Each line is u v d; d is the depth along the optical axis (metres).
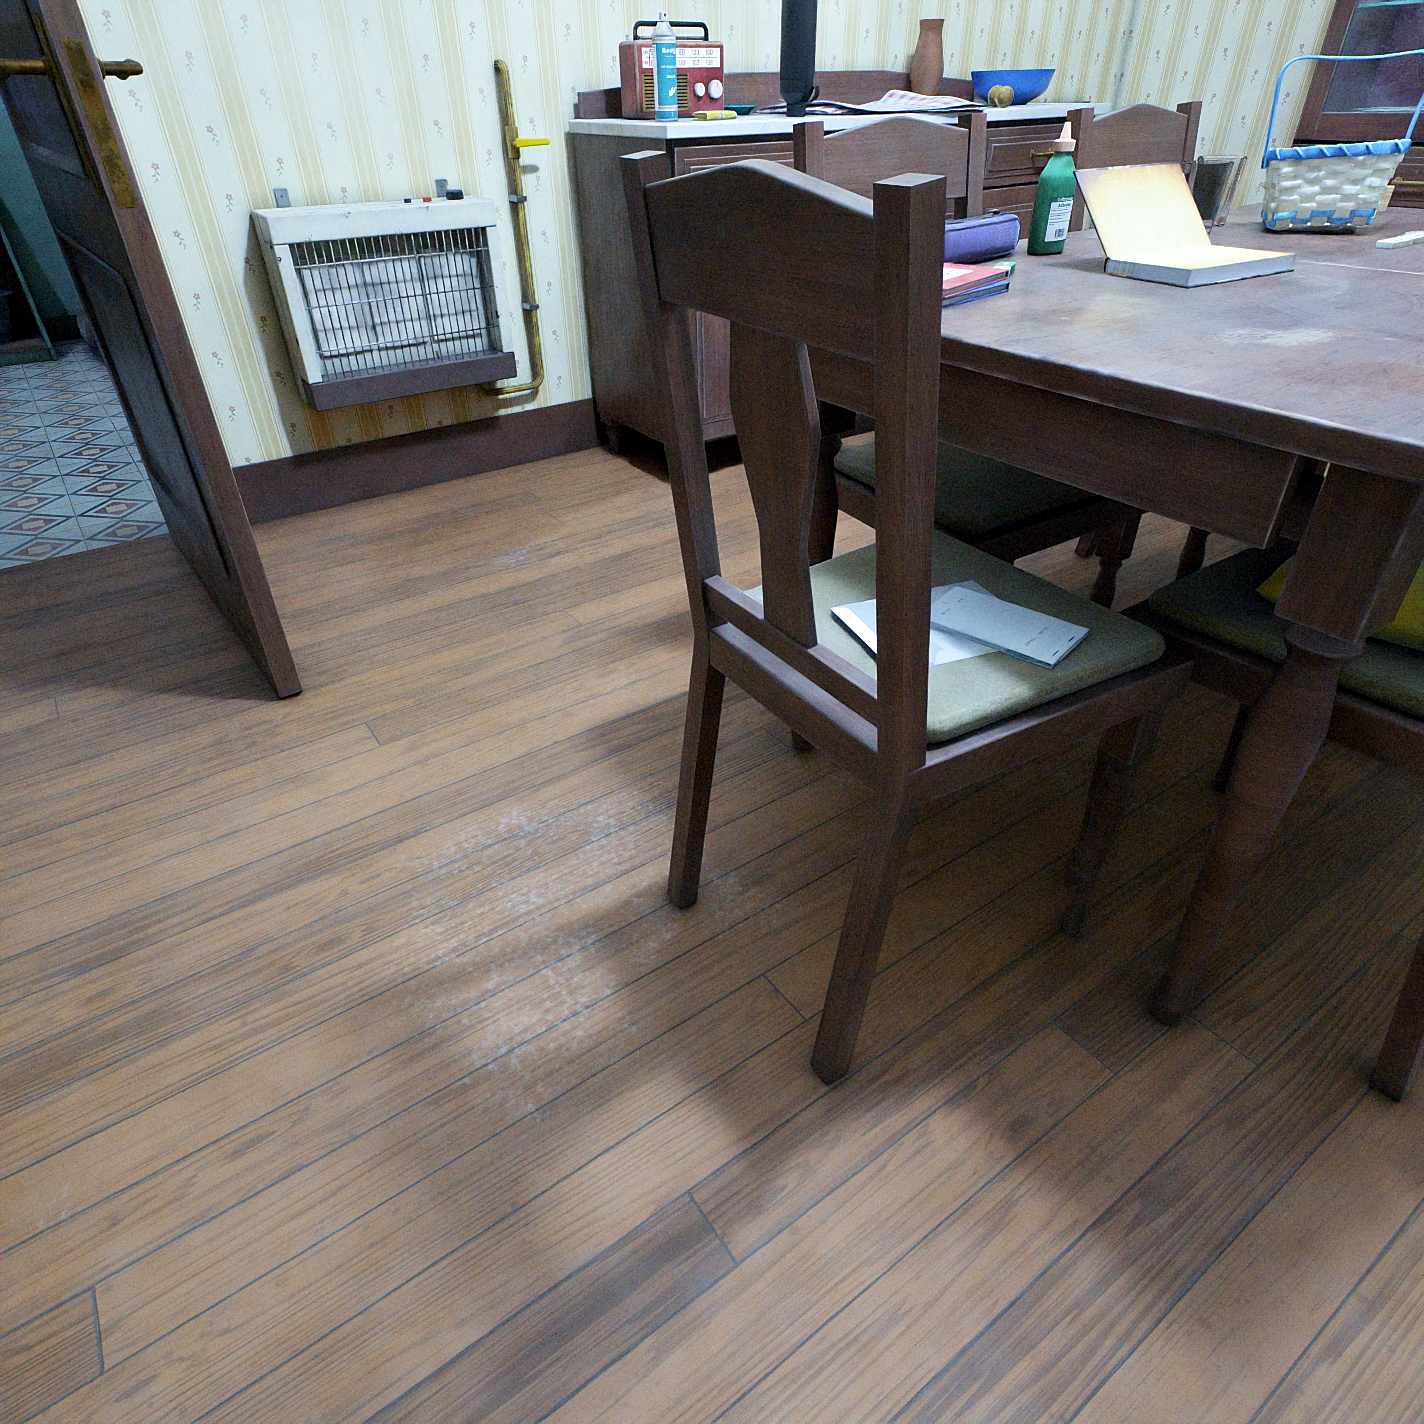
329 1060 1.120
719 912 1.309
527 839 1.442
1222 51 3.312
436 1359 0.858
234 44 2.039
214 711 1.753
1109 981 1.202
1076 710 0.947
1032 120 2.822
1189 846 1.410
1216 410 0.765
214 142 2.094
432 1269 0.922
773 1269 0.917
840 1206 0.967
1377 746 0.937
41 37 1.228
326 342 2.336
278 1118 1.059
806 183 0.642
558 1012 1.172
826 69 2.879
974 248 1.298
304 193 2.235
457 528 2.467
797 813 1.485
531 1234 0.948
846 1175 0.994
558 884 1.360
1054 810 1.483
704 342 2.471
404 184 2.348
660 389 0.929
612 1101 1.069
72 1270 0.929
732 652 1.059
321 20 2.107
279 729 1.701
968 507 1.319
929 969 1.221
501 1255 0.932
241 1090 1.089
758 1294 0.899
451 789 1.548
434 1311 0.891
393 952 1.258
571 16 2.398
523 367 2.746
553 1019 1.164
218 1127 1.051
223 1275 0.922
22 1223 0.969
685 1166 1.004
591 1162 1.009
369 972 1.230
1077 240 1.489
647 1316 0.884
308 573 2.248
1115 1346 0.860
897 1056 1.113
